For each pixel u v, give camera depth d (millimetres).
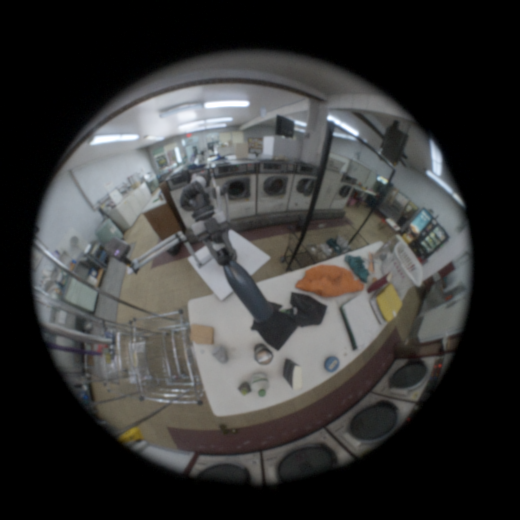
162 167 4971
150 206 1380
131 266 319
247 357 514
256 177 1633
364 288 706
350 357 455
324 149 397
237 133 4897
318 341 542
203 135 4396
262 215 2214
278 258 1927
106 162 1284
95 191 1297
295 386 307
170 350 1118
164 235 1874
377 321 548
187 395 805
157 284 1645
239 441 449
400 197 2216
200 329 574
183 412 640
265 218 2180
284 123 1224
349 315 560
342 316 597
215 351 469
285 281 760
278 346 534
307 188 1725
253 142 5657
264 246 2071
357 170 2562
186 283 1672
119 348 861
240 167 1352
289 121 1225
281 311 635
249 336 578
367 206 3805
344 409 575
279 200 2034
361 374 828
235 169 1360
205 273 753
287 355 514
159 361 1005
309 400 777
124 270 1789
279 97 956
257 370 474
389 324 1141
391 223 2216
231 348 538
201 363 482
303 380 425
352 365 943
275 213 2266
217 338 567
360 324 525
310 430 485
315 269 739
